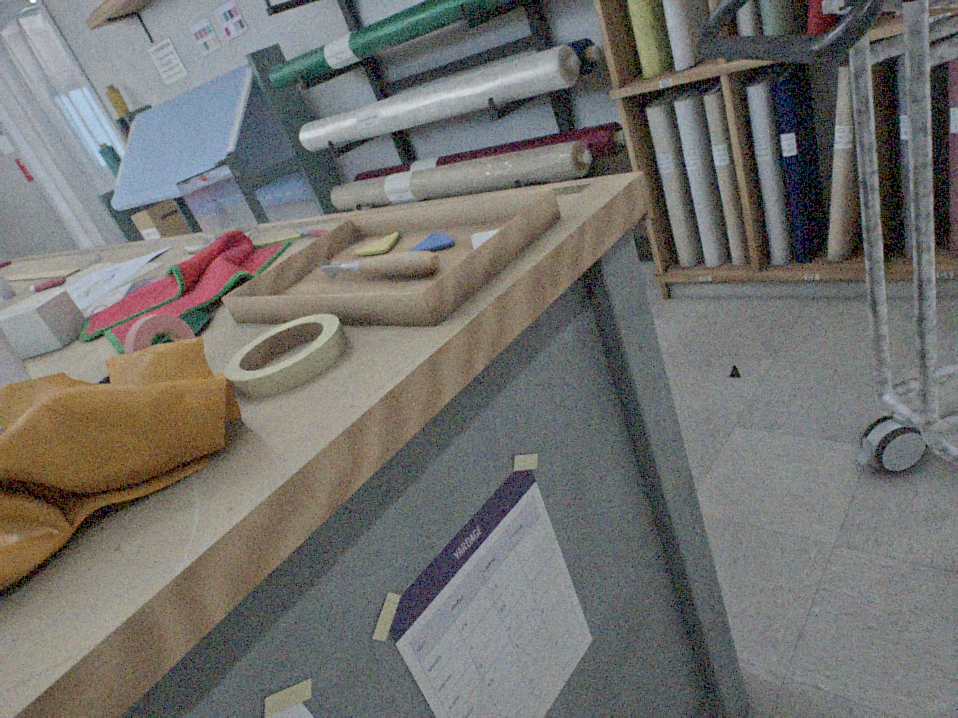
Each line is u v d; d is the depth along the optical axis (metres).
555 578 0.673
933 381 1.042
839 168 1.823
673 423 0.795
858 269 1.905
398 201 2.853
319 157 3.338
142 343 0.582
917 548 1.214
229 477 0.416
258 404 0.498
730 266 2.189
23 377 0.675
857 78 0.938
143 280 1.076
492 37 2.552
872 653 1.082
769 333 1.962
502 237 0.564
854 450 1.465
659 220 2.260
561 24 2.358
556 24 2.369
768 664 1.125
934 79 1.703
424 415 0.469
